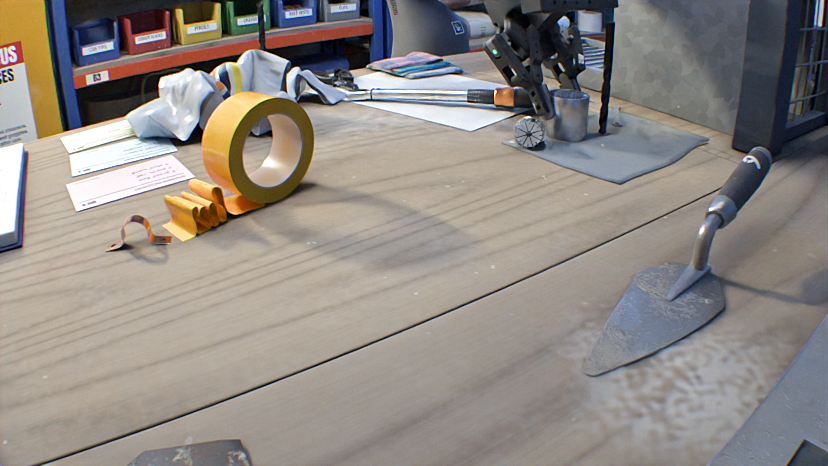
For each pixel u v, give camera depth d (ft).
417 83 2.953
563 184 1.844
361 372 1.089
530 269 1.404
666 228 1.579
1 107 5.205
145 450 0.890
